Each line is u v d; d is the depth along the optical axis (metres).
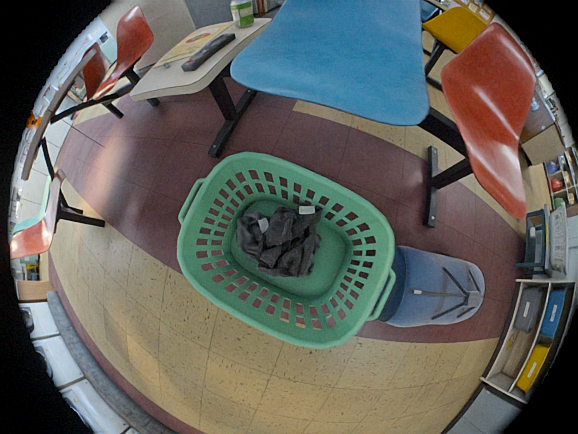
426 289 0.422
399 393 0.552
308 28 0.293
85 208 0.694
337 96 0.252
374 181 0.701
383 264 0.418
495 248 0.655
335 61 0.278
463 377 0.526
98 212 0.687
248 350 0.604
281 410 0.551
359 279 0.491
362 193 0.693
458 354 0.568
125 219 0.680
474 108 0.281
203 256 0.658
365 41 0.293
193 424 0.494
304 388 0.576
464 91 0.267
